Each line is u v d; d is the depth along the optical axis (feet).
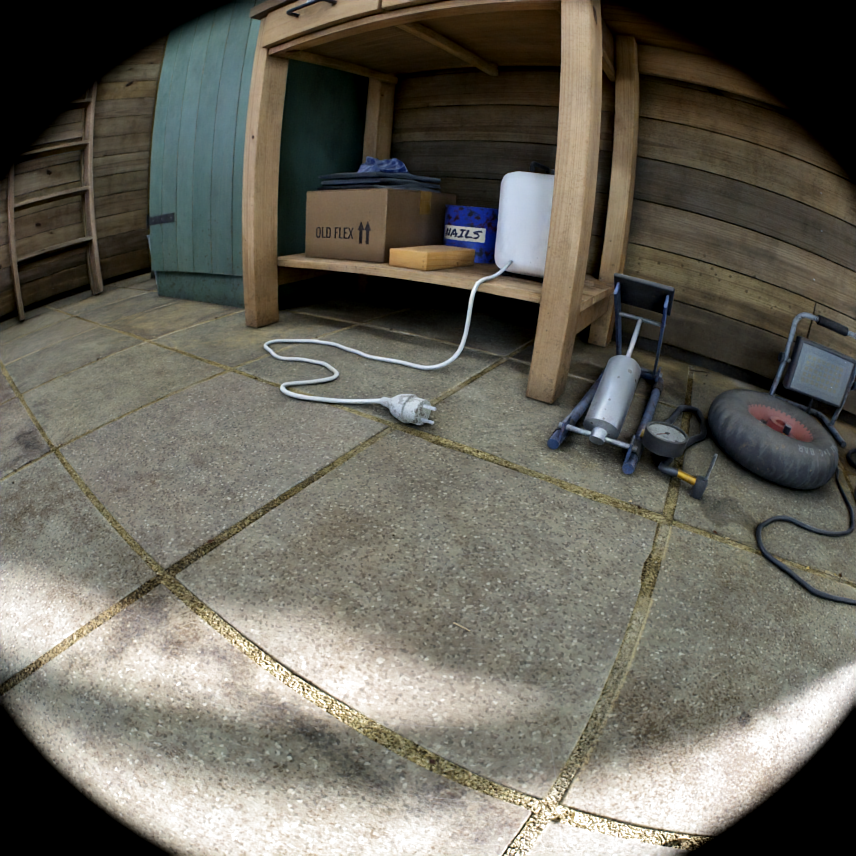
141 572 1.115
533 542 1.382
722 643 0.982
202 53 2.523
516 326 3.544
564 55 1.336
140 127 4.785
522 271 2.575
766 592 1.134
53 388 2.215
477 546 1.358
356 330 3.197
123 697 0.746
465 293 3.965
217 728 0.746
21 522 1.177
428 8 1.446
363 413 2.069
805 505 1.556
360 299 4.094
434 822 0.607
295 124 2.859
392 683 0.923
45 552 1.087
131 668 0.828
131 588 1.054
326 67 2.725
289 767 0.695
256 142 2.423
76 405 2.018
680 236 2.753
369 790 0.669
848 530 1.343
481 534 1.407
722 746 0.689
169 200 3.614
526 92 2.730
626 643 1.025
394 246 2.914
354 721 0.823
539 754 0.755
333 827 0.577
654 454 1.889
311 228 3.022
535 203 2.299
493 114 2.981
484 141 3.158
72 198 4.487
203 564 1.191
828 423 2.360
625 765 0.701
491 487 1.629
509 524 1.454
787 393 2.803
